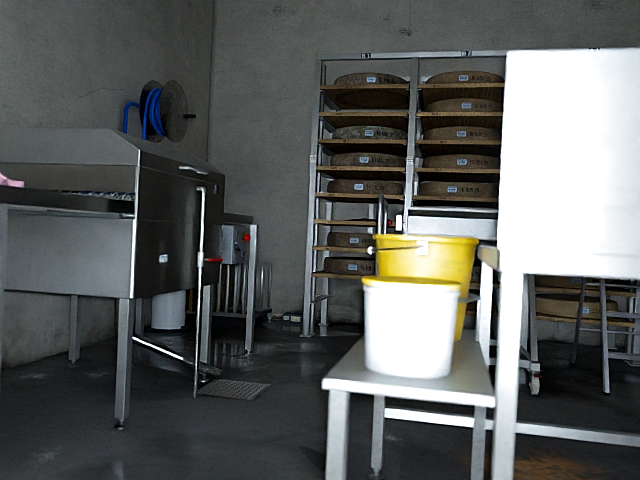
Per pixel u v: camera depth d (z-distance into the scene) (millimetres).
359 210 4993
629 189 991
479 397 1046
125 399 2200
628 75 992
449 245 1523
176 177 2454
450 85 4097
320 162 4472
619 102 995
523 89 1030
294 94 5125
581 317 3958
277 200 5158
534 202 1026
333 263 4396
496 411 1052
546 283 4092
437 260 1523
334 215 5042
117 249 2179
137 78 4094
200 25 5039
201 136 5167
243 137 5231
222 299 4762
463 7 4802
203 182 2720
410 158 4177
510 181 1035
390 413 1834
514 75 1034
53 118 3262
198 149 5119
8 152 2287
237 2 5247
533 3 4679
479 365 1297
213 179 2832
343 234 4362
